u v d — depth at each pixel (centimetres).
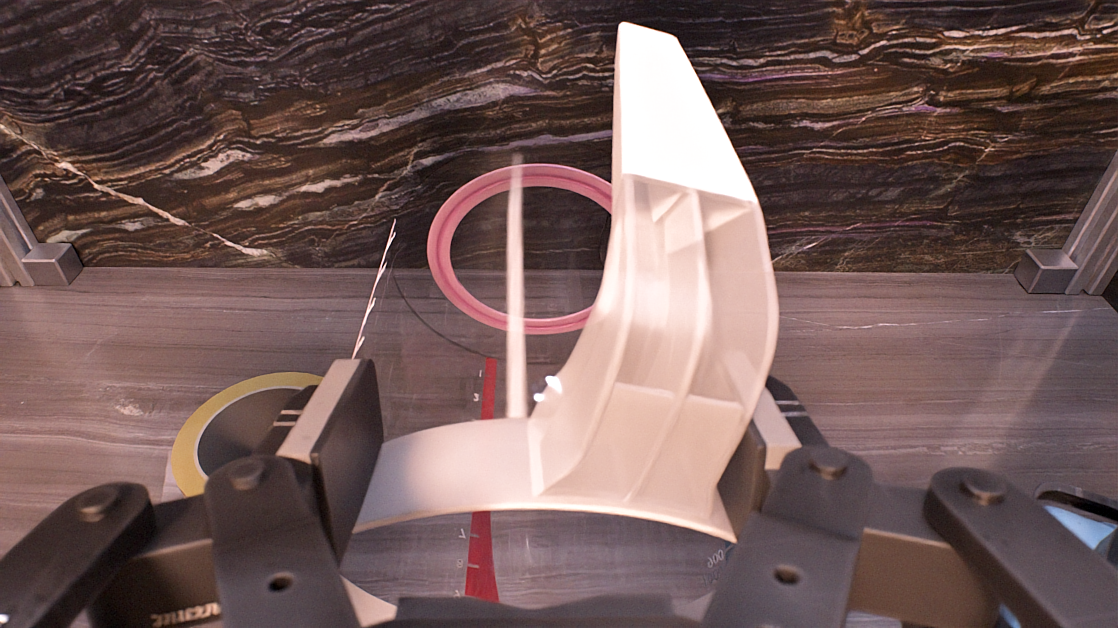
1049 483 19.1
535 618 7.7
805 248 58.4
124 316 56.5
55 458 45.5
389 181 55.5
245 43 48.7
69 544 8.8
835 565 7.4
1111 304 55.9
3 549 40.5
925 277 59.1
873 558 9.5
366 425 13.5
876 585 9.6
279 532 8.2
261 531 8.9
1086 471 43.6
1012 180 53.7
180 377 51.1
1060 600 7.5
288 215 57.8
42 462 45.3
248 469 10.0
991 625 9.5
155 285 59.6
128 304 57.7
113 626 9.6
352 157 54.2
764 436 10.8
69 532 9.0
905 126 51.2
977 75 48.6
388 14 47.2
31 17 47.9
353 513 12.5
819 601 6.9
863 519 8.8
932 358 51.6
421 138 53.0
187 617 9.8
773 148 52.7
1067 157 52.3
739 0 45.9
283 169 55.0
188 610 9.8
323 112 51.9
